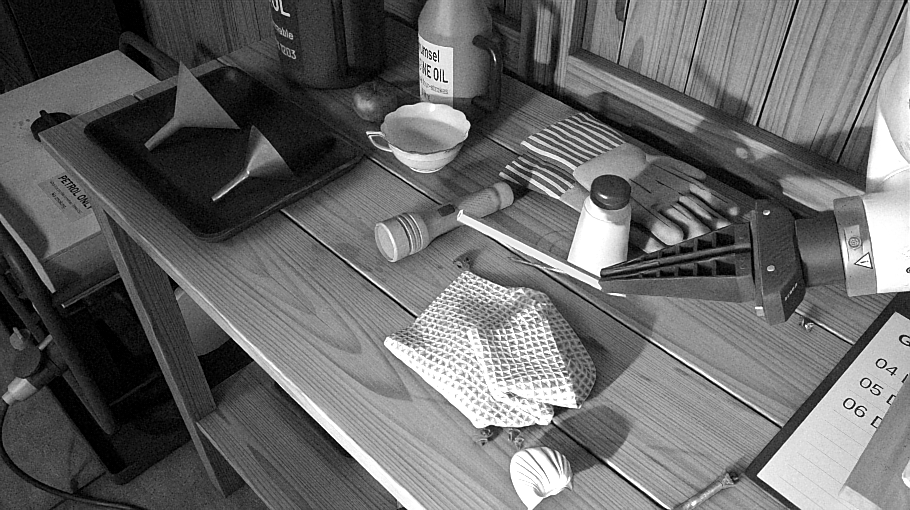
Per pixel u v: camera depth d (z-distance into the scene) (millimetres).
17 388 1392
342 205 849
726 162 931
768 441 628
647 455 618
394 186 875
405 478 599
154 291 1129
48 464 1587
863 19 758
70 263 1293
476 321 700
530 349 662
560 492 592
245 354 1815
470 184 880
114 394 1594
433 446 622
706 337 713
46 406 1697
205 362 1794
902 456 594
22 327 1862
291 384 667
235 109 986
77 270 1311
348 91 1028
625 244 738
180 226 819
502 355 655
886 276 531
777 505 585
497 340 668
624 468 609
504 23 1099
